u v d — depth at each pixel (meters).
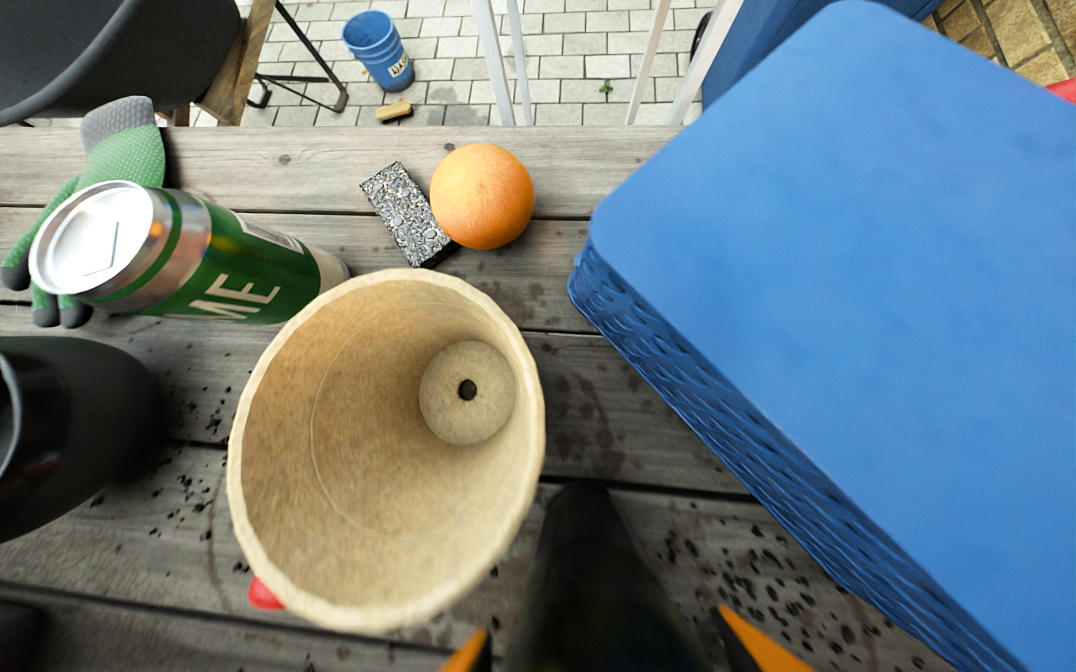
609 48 1.469
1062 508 0.082
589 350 0.212
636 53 1.451
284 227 0.259
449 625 0.176
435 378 0.208
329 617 0.094
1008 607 0.077
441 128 0.275
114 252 0.121
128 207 0.127
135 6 0.730
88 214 0.127
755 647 0.068
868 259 0.104
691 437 0.193
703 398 0.133
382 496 0.140
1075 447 0.085
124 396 0.184
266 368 0.118
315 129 0.286
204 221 0.136
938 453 0.087
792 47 0.130
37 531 0.206
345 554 0.112
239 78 1.103
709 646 0.165
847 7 0.134
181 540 0.198
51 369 0.165
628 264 0.109
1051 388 0.090
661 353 0.141
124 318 0.245
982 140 0.113
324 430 0.140
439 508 0.137
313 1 1.719
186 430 0.217
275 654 0.178
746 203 0.112
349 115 1.472
